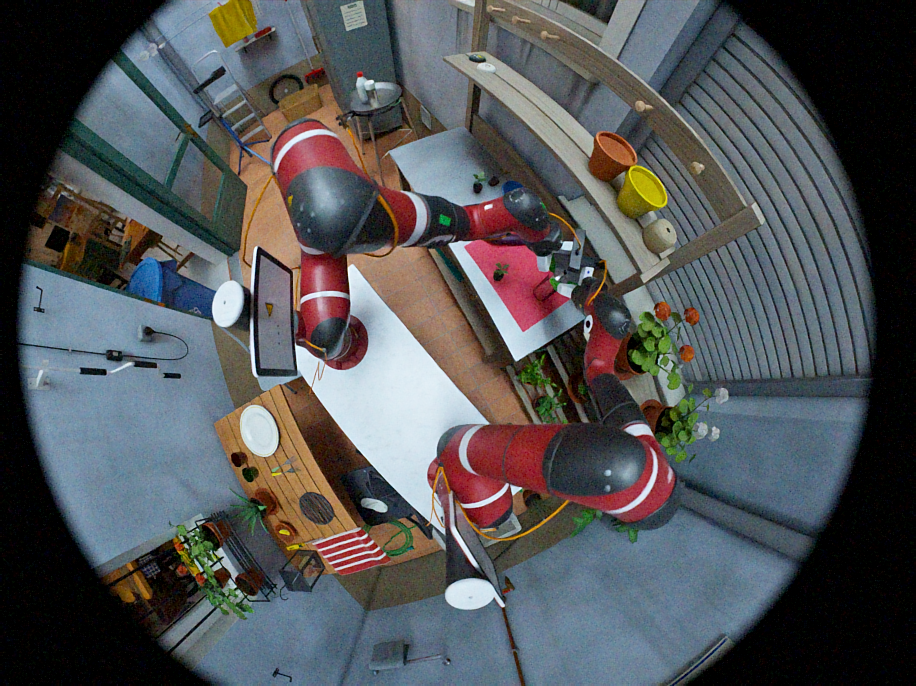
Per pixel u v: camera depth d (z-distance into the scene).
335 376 0.935
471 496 0.522
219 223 1.616
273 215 1.996
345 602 0.953
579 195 0.951
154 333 0.794
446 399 0.927
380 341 0.957
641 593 0.505
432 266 1.913
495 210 0.554
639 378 0.901
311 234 0.260
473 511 0.522
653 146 0.540
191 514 0.567
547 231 0.588
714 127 0.317
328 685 0.380
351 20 0.877
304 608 0.702
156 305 0.850
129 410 0.514
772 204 0.273
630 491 0.205
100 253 1.537
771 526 0.270
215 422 1.001
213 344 1.269
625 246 0.529
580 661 0.352
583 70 0.450
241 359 1.516
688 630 0.237
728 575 0.302
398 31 1.075
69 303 0.318
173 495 0.538
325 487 0.974
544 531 1.293
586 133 0.584
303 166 0.247
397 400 0.925
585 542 1.005
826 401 0.197
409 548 1.547
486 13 0.488
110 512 0.246
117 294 0.586
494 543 1.409
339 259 0.629
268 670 0.286
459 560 0.353
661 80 0.338
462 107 1.199
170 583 0.706
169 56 0.724
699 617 0.251
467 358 1.814
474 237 0.600
